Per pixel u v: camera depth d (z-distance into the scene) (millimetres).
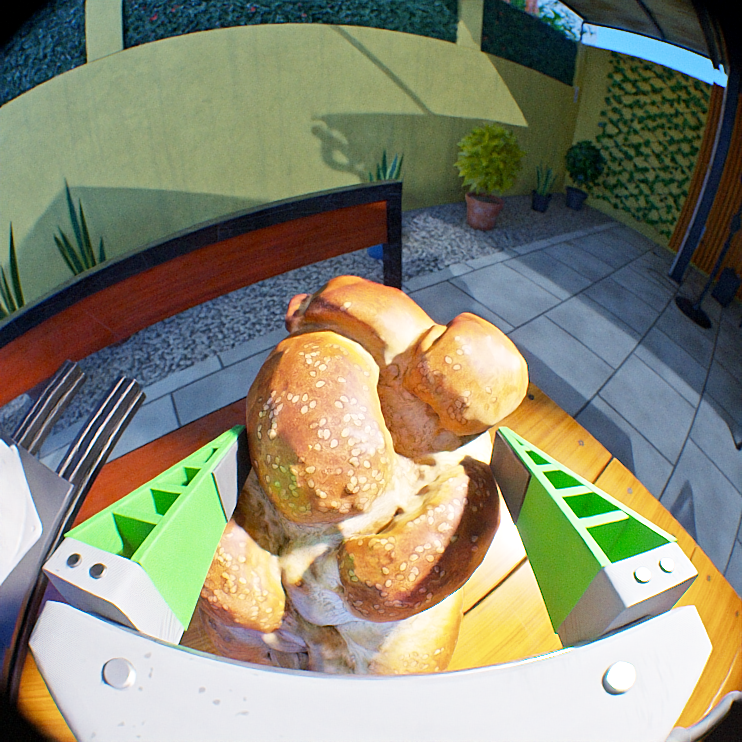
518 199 3143
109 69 831
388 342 136
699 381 1336
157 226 1598
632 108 2235
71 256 1018
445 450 132
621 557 68
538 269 2010
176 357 1381
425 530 102
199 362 1362
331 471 105
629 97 2189
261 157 1708
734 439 1049
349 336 139
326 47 1389
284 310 1616
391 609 95
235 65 1224
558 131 2908
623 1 1034
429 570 96
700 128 1683
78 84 773
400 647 110
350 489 105
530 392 333
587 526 67
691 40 964
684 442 1073
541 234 2465
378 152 2113
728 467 948
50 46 495
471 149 1954
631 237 2818
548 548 78
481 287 1804
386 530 110
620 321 1666
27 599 123
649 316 1737
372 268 1906
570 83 2518
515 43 1889
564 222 2779
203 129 1395
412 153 2260
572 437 293
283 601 107
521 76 2166
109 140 1105
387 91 1799
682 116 1783
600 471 266
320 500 105
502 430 124
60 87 710
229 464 106
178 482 92
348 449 107
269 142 1670
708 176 1497
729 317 1906
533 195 2826
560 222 2761
